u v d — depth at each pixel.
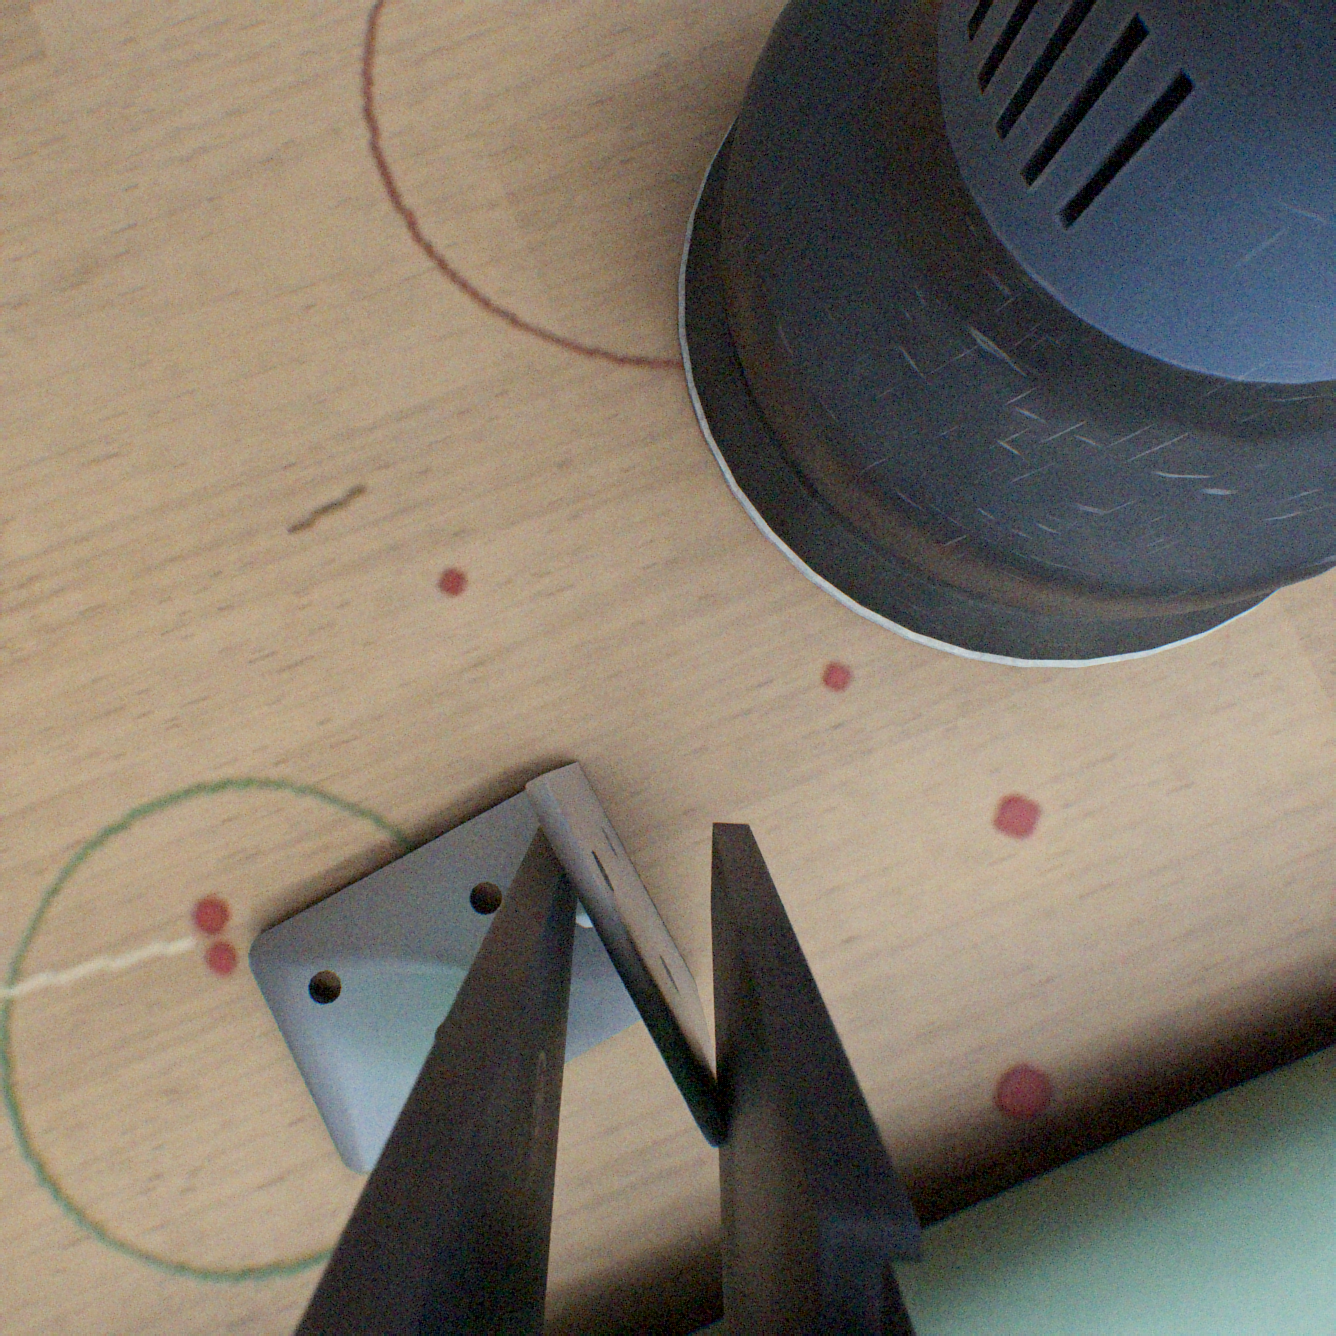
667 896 0.148
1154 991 0.148
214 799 0.149
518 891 0.086
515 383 0.158
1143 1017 0.148
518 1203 0.064
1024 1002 0.147
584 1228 0.143
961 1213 0.134
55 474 0.155
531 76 0.164
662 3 0.166
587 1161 0.144
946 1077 0.146
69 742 0.150
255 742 0.150
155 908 0.147
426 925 0.144
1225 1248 0.116
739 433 0.149
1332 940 0.149
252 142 0.162
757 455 0.147
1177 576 0.117
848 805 0.151
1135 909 0.149
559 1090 0.095
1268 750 0.153
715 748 0.151
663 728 0.152
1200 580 0.117
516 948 0.072
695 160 0.163
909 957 0.148
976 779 0.151
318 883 0.148
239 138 0.162
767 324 0.123
